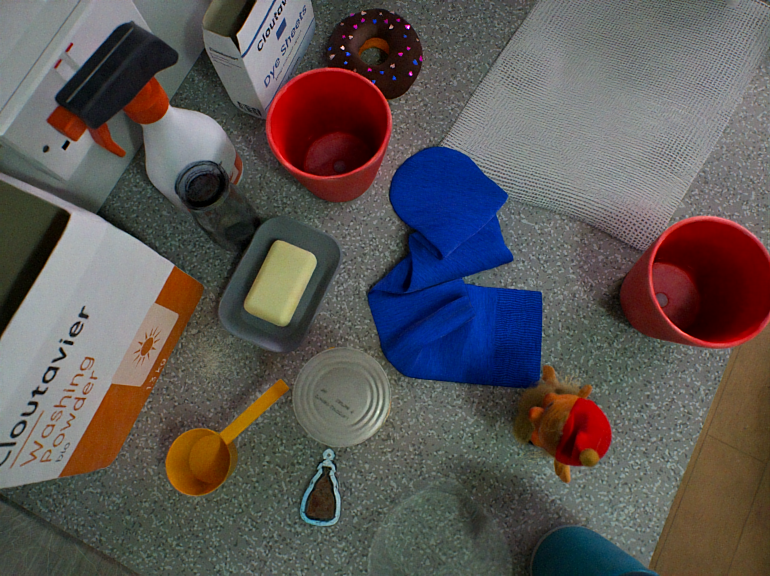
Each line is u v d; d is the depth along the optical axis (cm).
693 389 55.3
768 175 59.9
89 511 53.3
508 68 62.7
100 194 58.4
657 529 52.7
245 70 52.3
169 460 50.5
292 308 54.4
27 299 34.4
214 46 50.5
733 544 136.3
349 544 52.6
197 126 49.3
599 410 42.9
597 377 55.6
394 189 59.6
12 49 41.8
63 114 37.7
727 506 138.1
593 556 42.1
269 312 53.8
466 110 61.4
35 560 52.2
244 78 53.9
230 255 58.4
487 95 61.6
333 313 57.1
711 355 56.0
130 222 59.2
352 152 59.8
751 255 49.3
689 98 61.6
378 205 59.4
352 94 54.2
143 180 60.1
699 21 63.5
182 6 56.8
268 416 55.0
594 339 56.4
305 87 53.0
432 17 64.0
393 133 61.1
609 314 56.9
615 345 56.3
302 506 52.7
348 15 64.1
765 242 58.4
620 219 58.8
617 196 59.5
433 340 54.0
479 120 61.0
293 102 53.5
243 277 56.5
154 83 42.7
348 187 53.3
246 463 54.1
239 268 55.7
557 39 62.8
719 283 53.8
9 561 52.2
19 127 41.5
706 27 63.5
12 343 34.7
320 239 57.2
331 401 45.3
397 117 61.5
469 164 59.4
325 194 55.4
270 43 54.2
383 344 55.7
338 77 52.6
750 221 58.9
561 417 42.0
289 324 56.0
